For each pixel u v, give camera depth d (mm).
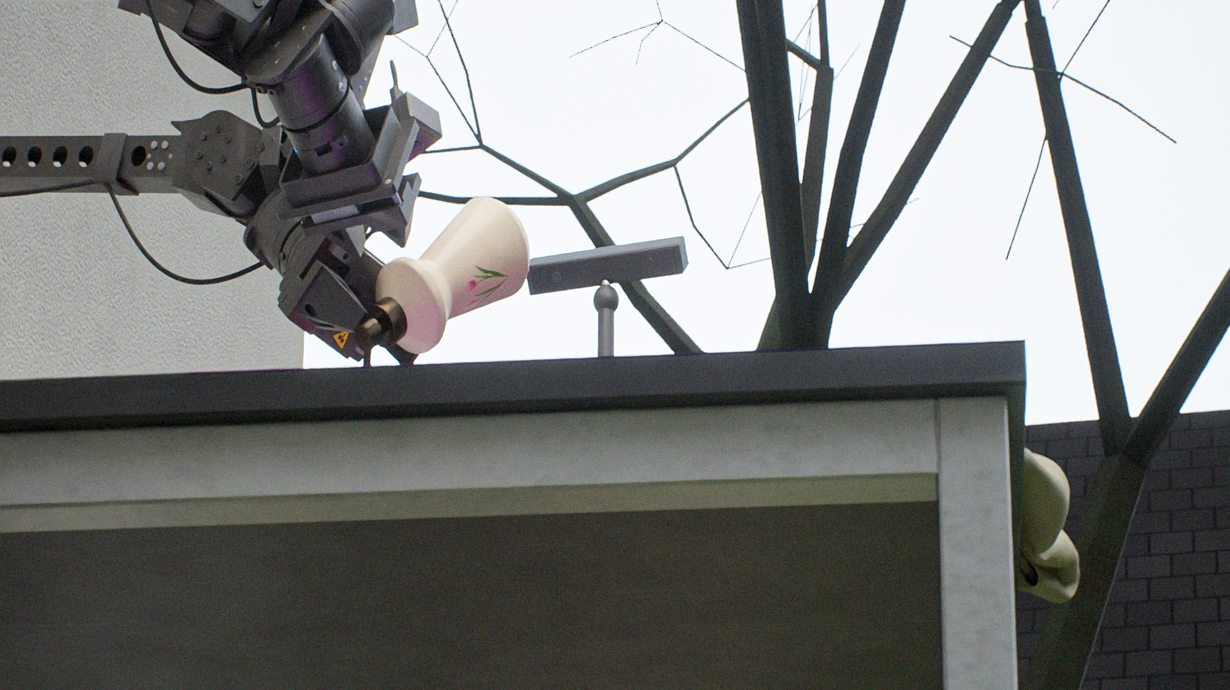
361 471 1464
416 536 1626
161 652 1813
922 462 1434
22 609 1741
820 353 1445
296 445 1472
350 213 2283
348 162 2268
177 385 1477
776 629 1766
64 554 1655
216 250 4591
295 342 5146
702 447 1448
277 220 2436
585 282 3078
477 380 1461
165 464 1476
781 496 1458
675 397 1448
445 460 1461
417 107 2397
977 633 1406
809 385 1441
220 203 2511
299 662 1829
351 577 1687
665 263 3049
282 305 2349
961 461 1432
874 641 1786
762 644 1792
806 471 1439
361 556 1655
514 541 1632
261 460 1471
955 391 1438
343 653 1813
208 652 1812
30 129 3649
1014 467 1528
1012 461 1520
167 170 2512
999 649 1403
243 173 2459
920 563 1660
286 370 1475
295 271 2370
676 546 1638
